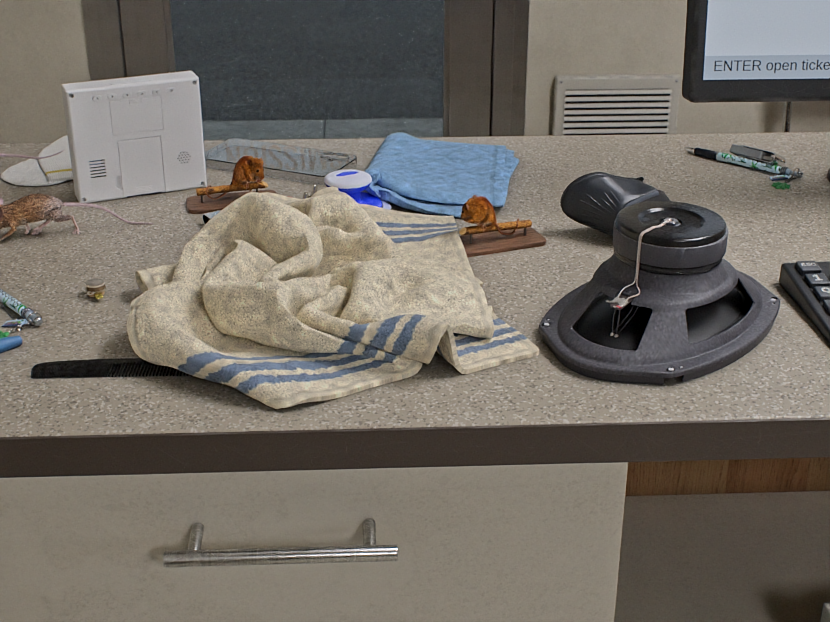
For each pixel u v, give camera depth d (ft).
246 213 3.529
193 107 4.245
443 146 4.622
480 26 9.555
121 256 3.827
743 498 5.435
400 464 2.957
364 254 3.617
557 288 3.617
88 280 3.567
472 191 4.189
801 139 4.874
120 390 3.073
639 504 5.394
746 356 3.237
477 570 3.156
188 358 3.045
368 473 3.014
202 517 3.047
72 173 4.259
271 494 3.028
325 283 3.395
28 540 3.053
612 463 3.034
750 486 5.461
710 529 5.229
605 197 3.873
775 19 3.867
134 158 4.235
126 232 4.003
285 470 2.950
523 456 2.963
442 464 2.962
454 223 4.032
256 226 3.506
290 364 3.085
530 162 4.625
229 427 2.915
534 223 4.075
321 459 2.941
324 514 3.060
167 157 4.280
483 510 3.077
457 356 3.107
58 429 2.907
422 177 4.318
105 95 4.109
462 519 3.086
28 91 9.614
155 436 2.892
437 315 3.267
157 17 9.412
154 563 3.101
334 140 4.860
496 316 3.413
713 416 2.961
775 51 3.898
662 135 4.919
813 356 3.237
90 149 4.162
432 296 3.307
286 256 3.497
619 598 4.823
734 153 4.637
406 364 3.141
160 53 9.532
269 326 3.148
